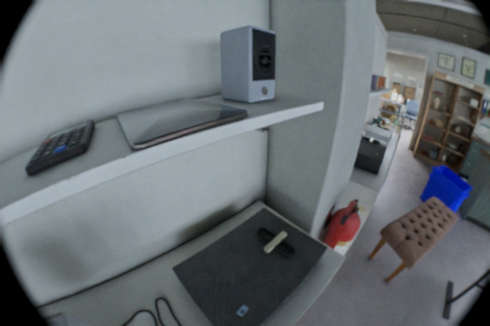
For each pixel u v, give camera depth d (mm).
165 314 334
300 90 521
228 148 587
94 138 203
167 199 485
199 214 594
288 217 762
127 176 379
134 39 283
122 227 399
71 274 283
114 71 282
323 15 370
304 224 696
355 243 1399
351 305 886
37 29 118
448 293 620
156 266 474
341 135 510
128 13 246
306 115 537
